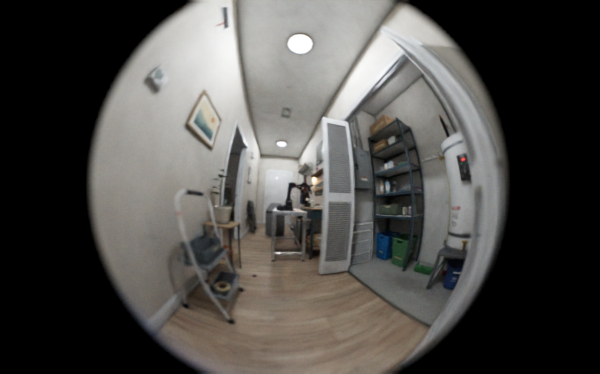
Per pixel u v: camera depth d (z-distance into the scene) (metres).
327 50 0.880
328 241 1.234
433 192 0.905
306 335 0.345
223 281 0.582
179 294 0.319
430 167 0.957
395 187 1.519
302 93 1.753
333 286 0.913
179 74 0.279
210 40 0.300
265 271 1.183
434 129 0.798
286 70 1.268
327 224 1.249
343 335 0.305
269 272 1.173
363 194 1.659
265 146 3.974
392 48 0.369
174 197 0.546
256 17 0.354
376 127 1.635
